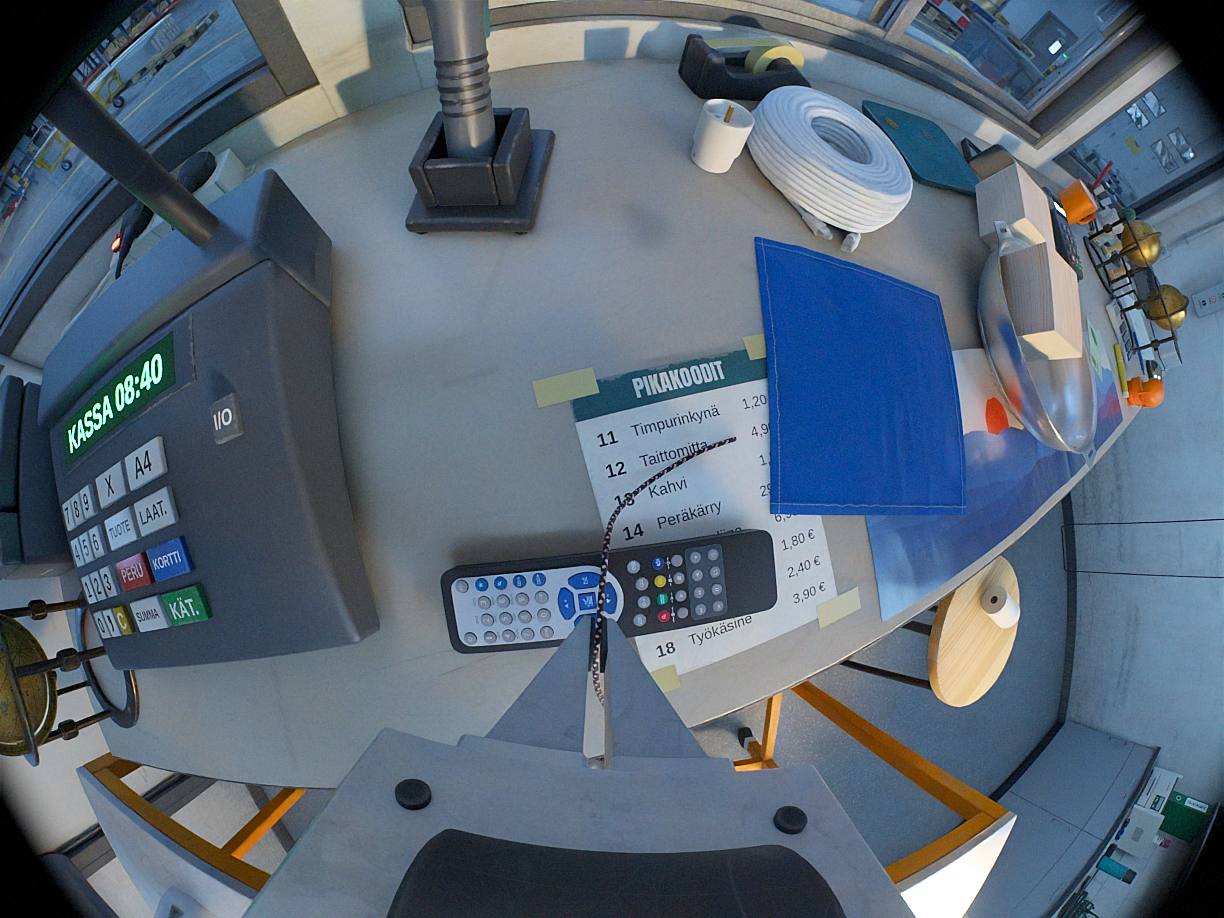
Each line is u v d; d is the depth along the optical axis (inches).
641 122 10.93
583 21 9.19
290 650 6.77
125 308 4.59
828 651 9.81
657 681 9.20
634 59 11.42
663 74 11.44
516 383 9.56
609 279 10.10
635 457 9.68
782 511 9.94
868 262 11.36
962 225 12.74
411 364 9.29
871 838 44.17
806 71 12.41
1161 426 28.45
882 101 13.41
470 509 9.15
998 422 11.50
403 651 8.58
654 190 10.60
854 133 9.96
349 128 9.73
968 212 13.03
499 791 2.02
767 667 9.58
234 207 5.23
